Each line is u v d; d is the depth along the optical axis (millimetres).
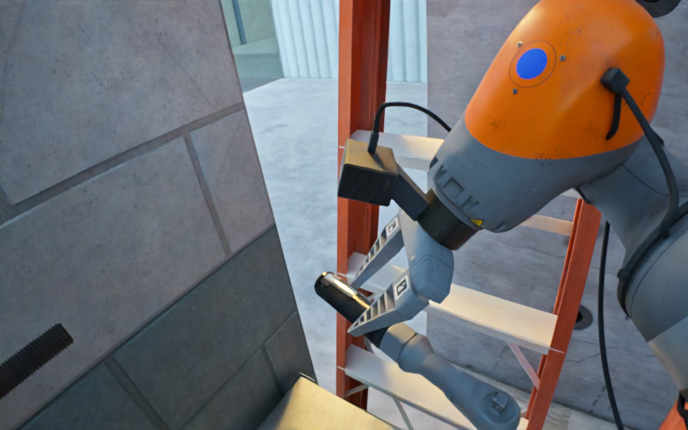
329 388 1603
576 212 619
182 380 500
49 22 288
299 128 4615
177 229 450
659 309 181
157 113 398
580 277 570
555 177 270
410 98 5203
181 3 390
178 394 498
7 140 282
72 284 354
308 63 6926
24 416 322
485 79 295
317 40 6524
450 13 943
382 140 734
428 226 331
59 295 344
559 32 242
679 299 169
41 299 329
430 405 874
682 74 721
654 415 1179
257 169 543
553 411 1382
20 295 312
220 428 585
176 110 416
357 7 688
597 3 231
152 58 378
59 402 356
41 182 313
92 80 333
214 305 526
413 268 316
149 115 390
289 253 2464
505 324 693
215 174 482
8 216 296
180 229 454
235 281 552
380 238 431
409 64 5824
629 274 207
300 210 2922
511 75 266
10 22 262
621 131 244
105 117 351
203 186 473
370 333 368
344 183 302
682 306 167
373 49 728
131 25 351
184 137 436
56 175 323
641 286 195
